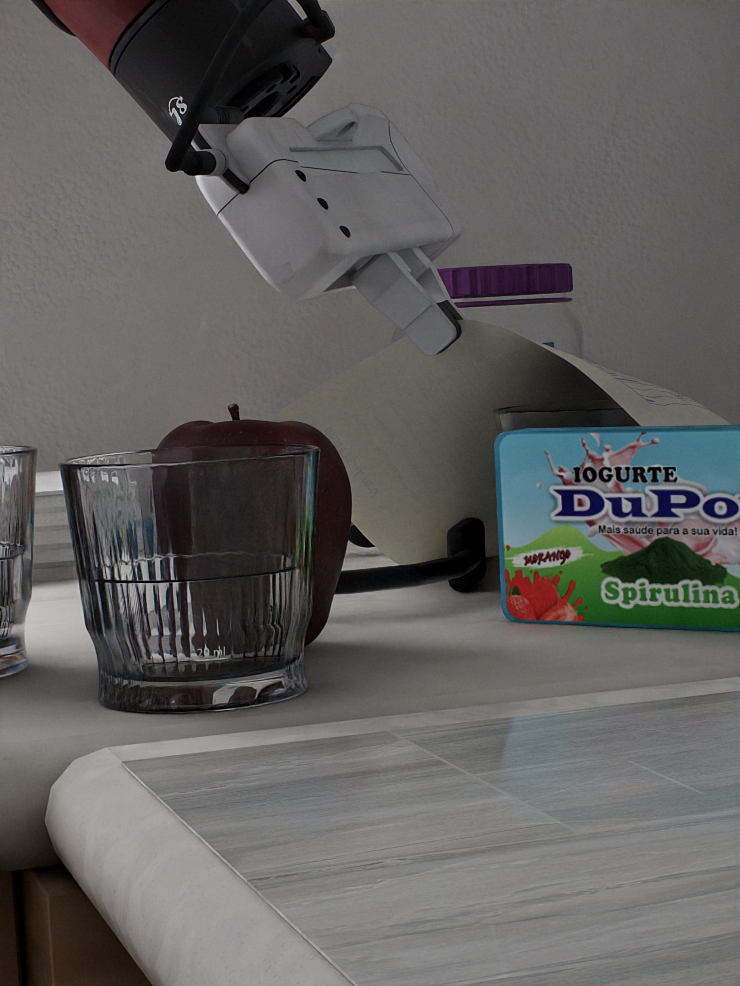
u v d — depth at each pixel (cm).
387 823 50.3
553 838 48.0
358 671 73.2
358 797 53.2
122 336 126.6
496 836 48.5
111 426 126.7
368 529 98.3
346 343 131.1
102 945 61.3
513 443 82.3
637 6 136.0
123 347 126.6
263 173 84.0
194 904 46.0
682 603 78.9
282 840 49.1
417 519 98.2
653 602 79.5
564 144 134.9
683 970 38.0
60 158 124.8
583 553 81.0
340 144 93.3
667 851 46.4
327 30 92.8
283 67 92.5
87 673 75.8
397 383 94.1
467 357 92.8
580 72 135.0
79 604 95.7
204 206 127.7
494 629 81.5
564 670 71.3
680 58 137.1
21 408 124.9
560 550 81.6
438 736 60.6
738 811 49.7
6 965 65.8
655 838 47.6
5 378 124.5
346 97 130.1
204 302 128.0
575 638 78.2
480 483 97.5
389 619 85.8
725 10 137.9
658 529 79.1
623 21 135.7
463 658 74.9
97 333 126.1
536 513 82.0
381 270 90.5
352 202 88.4
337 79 129.9
